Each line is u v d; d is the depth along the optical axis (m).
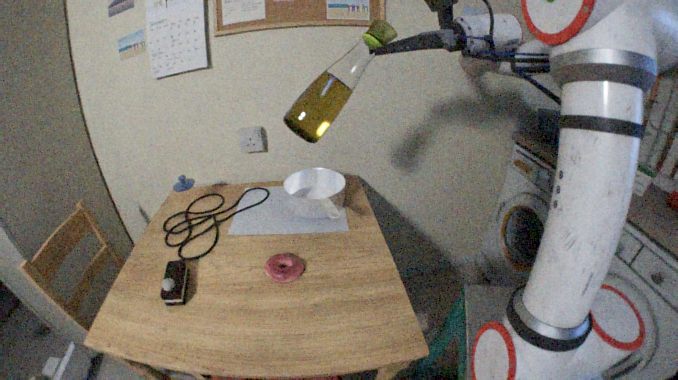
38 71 0.459
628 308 0.158
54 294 0.389
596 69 0.114
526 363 0.166
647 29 0.074
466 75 0.906
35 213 0.475
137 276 0.535
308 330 0.454
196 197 0.907
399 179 1.103
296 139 0.965
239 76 0.824
